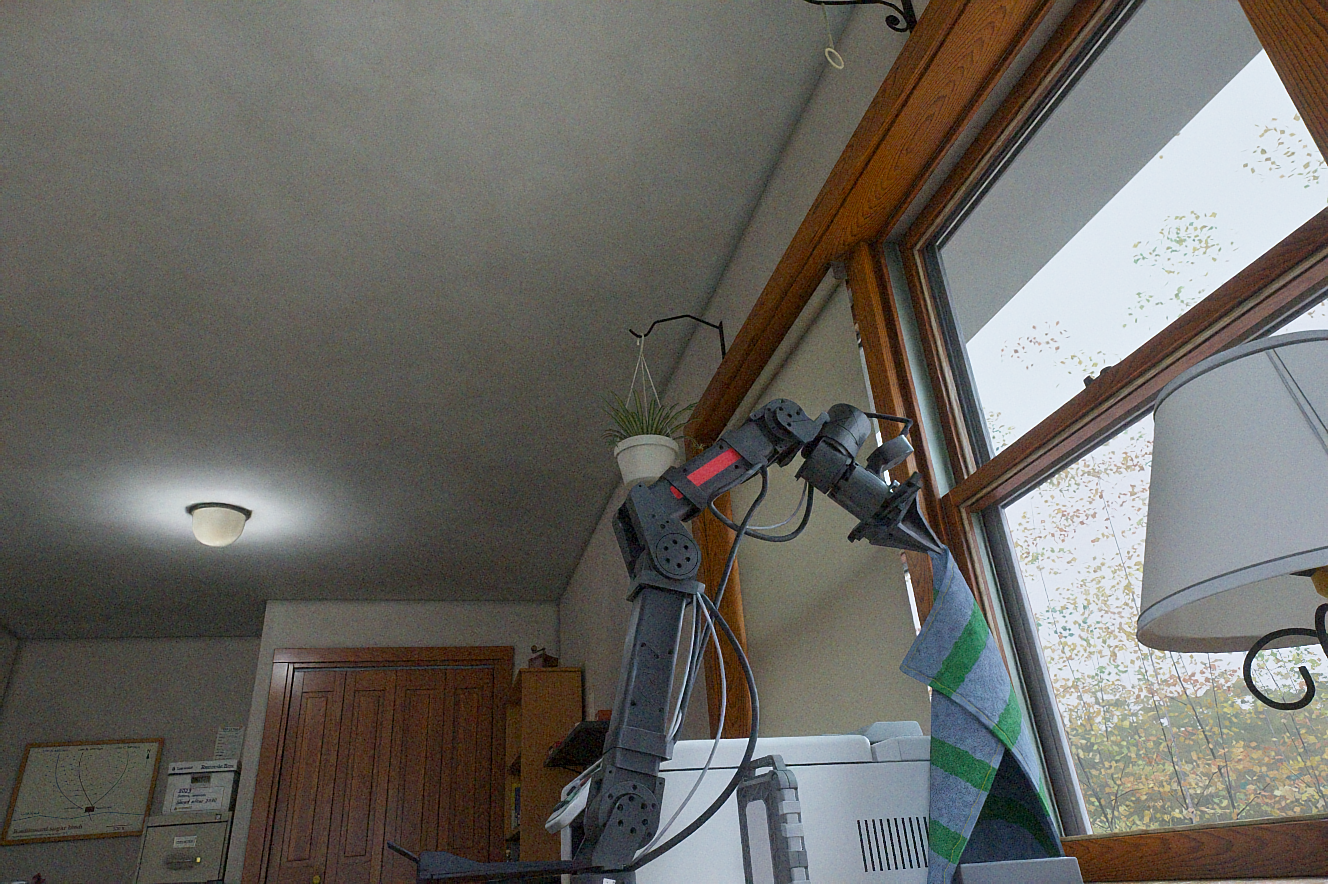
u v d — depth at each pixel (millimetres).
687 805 921
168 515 3774
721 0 1767
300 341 2706
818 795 962
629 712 867
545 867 952
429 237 2326
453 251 2382
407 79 1882
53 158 2014
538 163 2119
